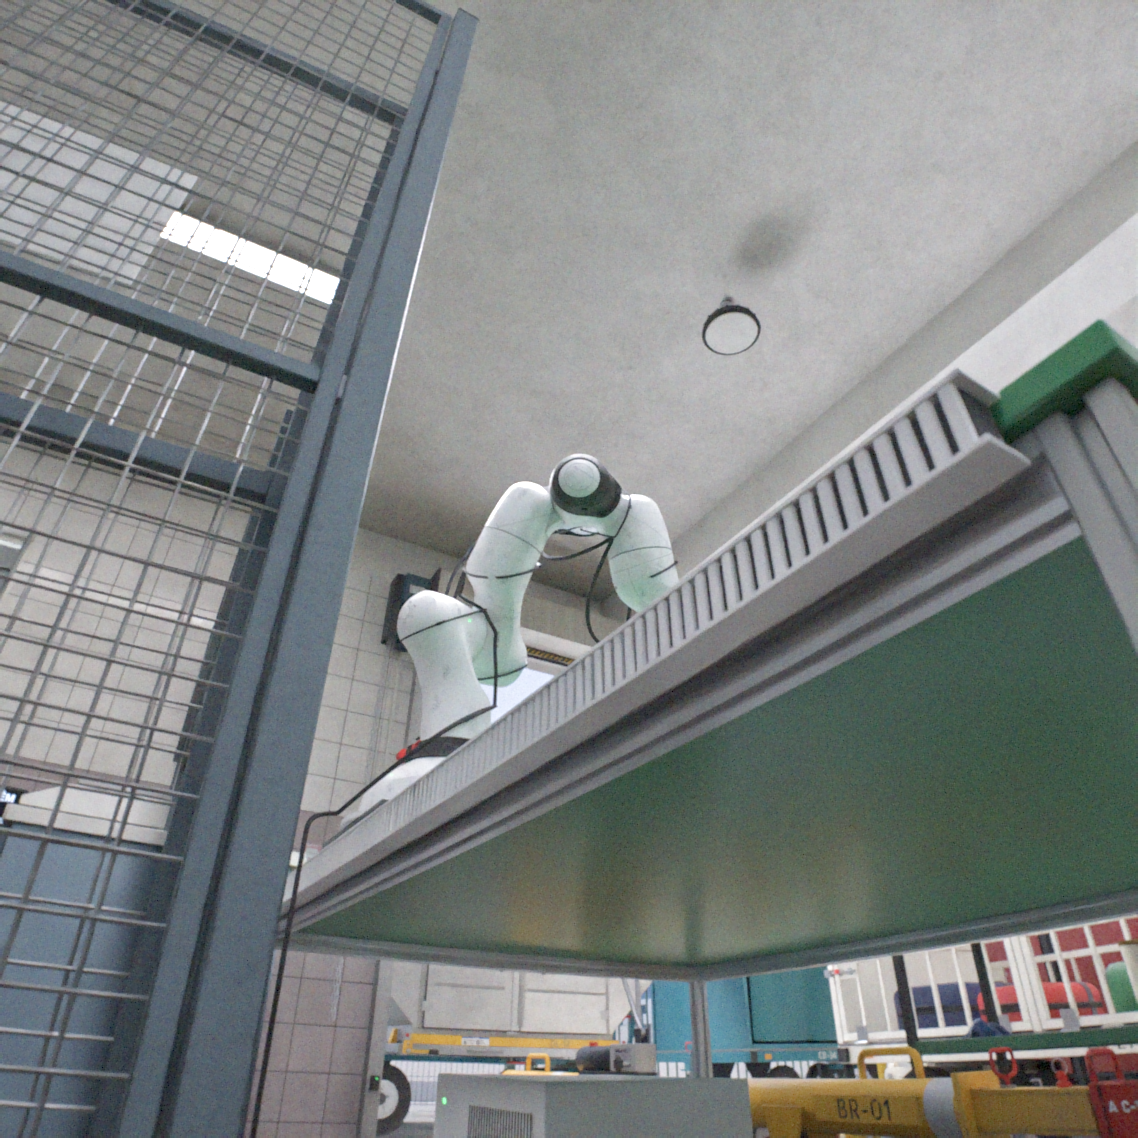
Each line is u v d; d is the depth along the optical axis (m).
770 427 4.163
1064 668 0.516
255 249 3.195
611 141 2.873
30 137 1.049
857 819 0.827
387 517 4.876
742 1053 6.000
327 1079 3.301
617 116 2.792
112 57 2.585
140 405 4.056
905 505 0.326
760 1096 1.996
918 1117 1.590
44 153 1.046
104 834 1.682
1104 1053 1.376
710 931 1.520
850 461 0.362
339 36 2.554
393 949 1.730
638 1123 1.067
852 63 2.606
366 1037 3.473
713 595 0.424
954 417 0.311
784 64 2.619
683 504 4.733
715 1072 6.672
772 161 2.924
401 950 1.738
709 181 3.002
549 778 0.610
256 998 0.524
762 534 0.405
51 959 1.517
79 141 1.091
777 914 1.350
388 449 4.346
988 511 0.328
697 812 0.801
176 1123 0.463
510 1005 5.107
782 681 0.446
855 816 0.817
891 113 2.748
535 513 1.295
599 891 1.167
